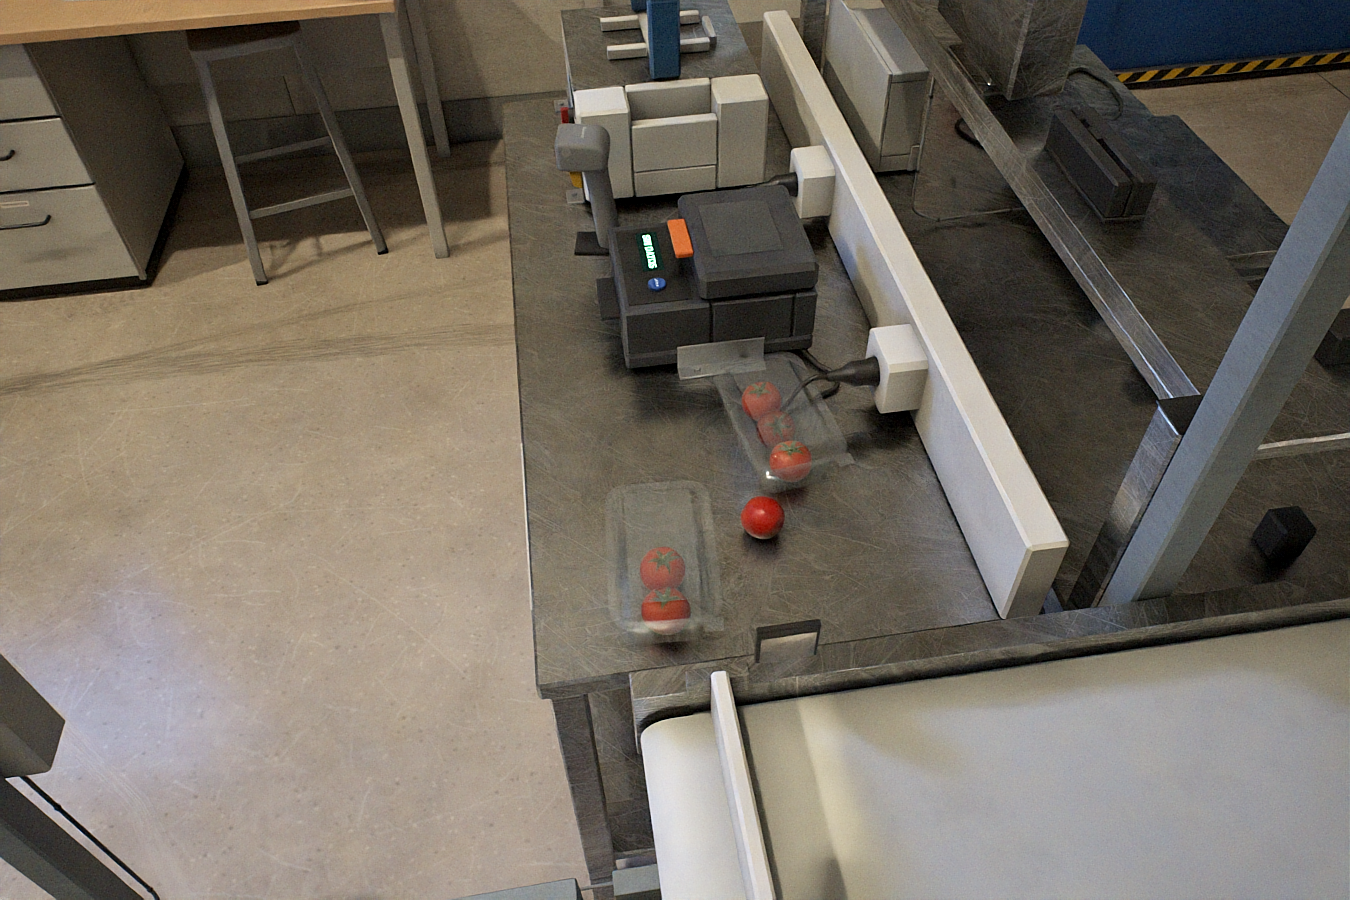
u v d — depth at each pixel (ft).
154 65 9.706
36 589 6.982
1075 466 4.039
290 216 10.109
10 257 8.842
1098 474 4.006
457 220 9.988
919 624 3.543
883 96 5.245
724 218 4.443
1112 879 2.610
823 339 4.613
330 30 9.709
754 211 4.475
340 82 10.361
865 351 4.549
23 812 3.272
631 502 3.964
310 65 8.352
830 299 4.814
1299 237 2.215
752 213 4.465
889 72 5.139
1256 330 2.391
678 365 4.476
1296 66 11.515
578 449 4.170
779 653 2.937
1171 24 10.971
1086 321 4.656
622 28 5.622
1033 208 3.732
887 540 3.804
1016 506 3.354
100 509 7.476
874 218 4.529
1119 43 11.046
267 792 5.921
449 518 7.335
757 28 10.759
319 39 9.755
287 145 9.688
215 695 6.375
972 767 2.830
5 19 7.581
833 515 3.894
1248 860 2.635
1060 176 3.836
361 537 7.232
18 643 6.680
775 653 2.934
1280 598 3.077
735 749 2.622
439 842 5.691
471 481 7.580
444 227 9.910
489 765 6.004
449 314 8.967
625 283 4.371
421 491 7.523
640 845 4.668
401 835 5.724
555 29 10.288
